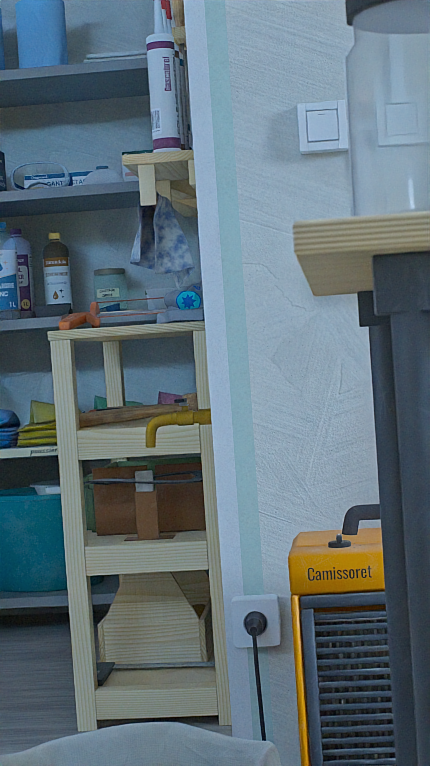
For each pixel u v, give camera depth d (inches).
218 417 92.04
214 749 48.70
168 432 106.34
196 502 112.36
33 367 159.43
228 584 92.29
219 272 91.78
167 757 49.12
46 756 48.97
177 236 97.71
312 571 77.57
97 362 158.76
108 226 158.22
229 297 91.76
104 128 157.96
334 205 90.99
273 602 90.39
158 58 95.31
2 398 159.85
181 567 106.53
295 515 91.77
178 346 157.89
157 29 95.90
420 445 28.33
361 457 91.28
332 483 91.50
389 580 48.18
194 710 106.75
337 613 77.83
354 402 91.22
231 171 91.53
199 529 112.45
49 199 143.70
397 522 48.02
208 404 106.01
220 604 106.34
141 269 158.02
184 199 117.19
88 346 158.80
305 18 90.82
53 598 143.66
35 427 144.65
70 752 49.28
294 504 91.76
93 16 157.72
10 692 122.14
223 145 91.53
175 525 112.57
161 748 49.20
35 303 159.21
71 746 49.30
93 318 108.21
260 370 91.71
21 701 118.60
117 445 106.72
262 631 90.37
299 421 91.58
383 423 47.99
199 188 91.74
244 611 90.58
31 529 146.21
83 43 157.91
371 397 91.12
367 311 47.90
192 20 91.48
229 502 92.13
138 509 108.62
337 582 77.47
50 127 158.51
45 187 150.72
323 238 27.29
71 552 107.26
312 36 90.82
